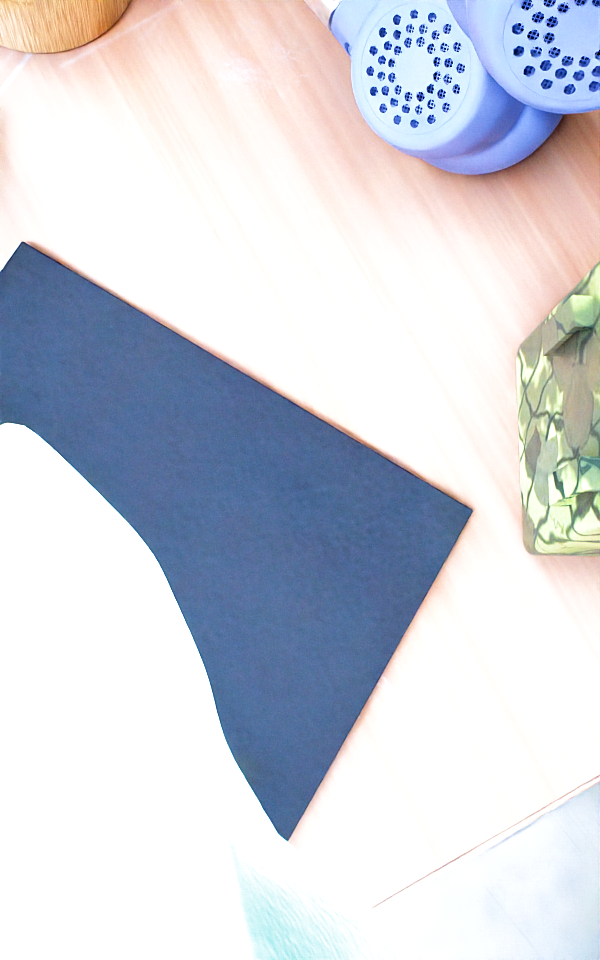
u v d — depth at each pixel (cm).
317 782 42.6
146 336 45.3
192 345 45.4
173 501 44.1
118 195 47.3
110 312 45.3
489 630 45.4
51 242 46.6
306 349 46.9
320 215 48.1
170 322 46.5
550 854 58.6
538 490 43.9
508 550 46.1
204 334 46.5
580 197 49.6
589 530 38.5
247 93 48.9
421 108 43.5
